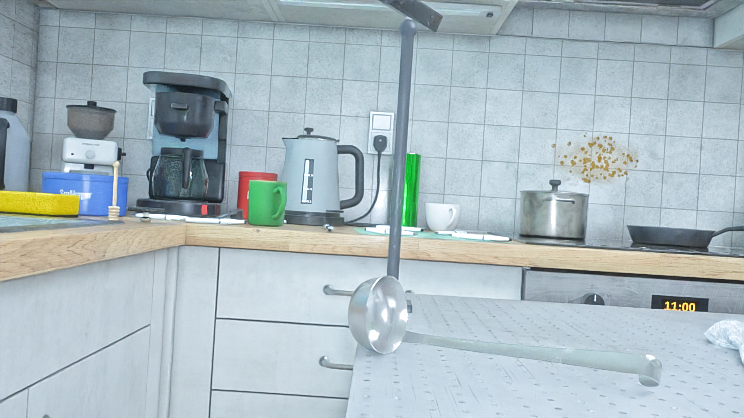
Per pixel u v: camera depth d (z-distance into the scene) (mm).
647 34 1963
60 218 1211
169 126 1647
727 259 1352
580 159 1965
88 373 1034
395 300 763
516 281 1395
